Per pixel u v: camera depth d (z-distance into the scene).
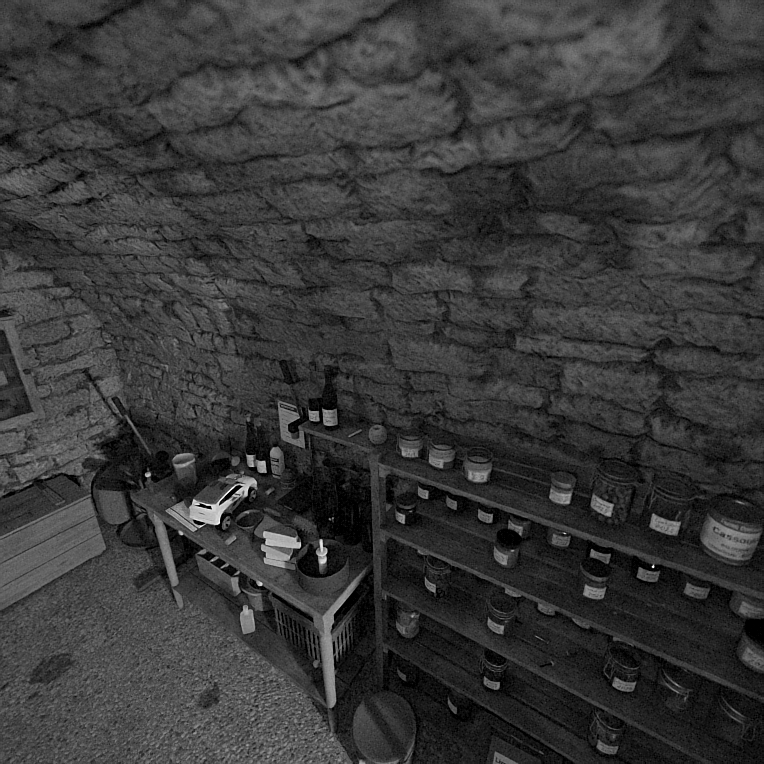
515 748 1.317
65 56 0.593
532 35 0.421
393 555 2.047
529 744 1.339
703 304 0.835
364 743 1.545
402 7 0.436
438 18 0.423
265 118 0.685
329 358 1.805
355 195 0.907
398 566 1.693
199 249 1.543
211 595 2.245
